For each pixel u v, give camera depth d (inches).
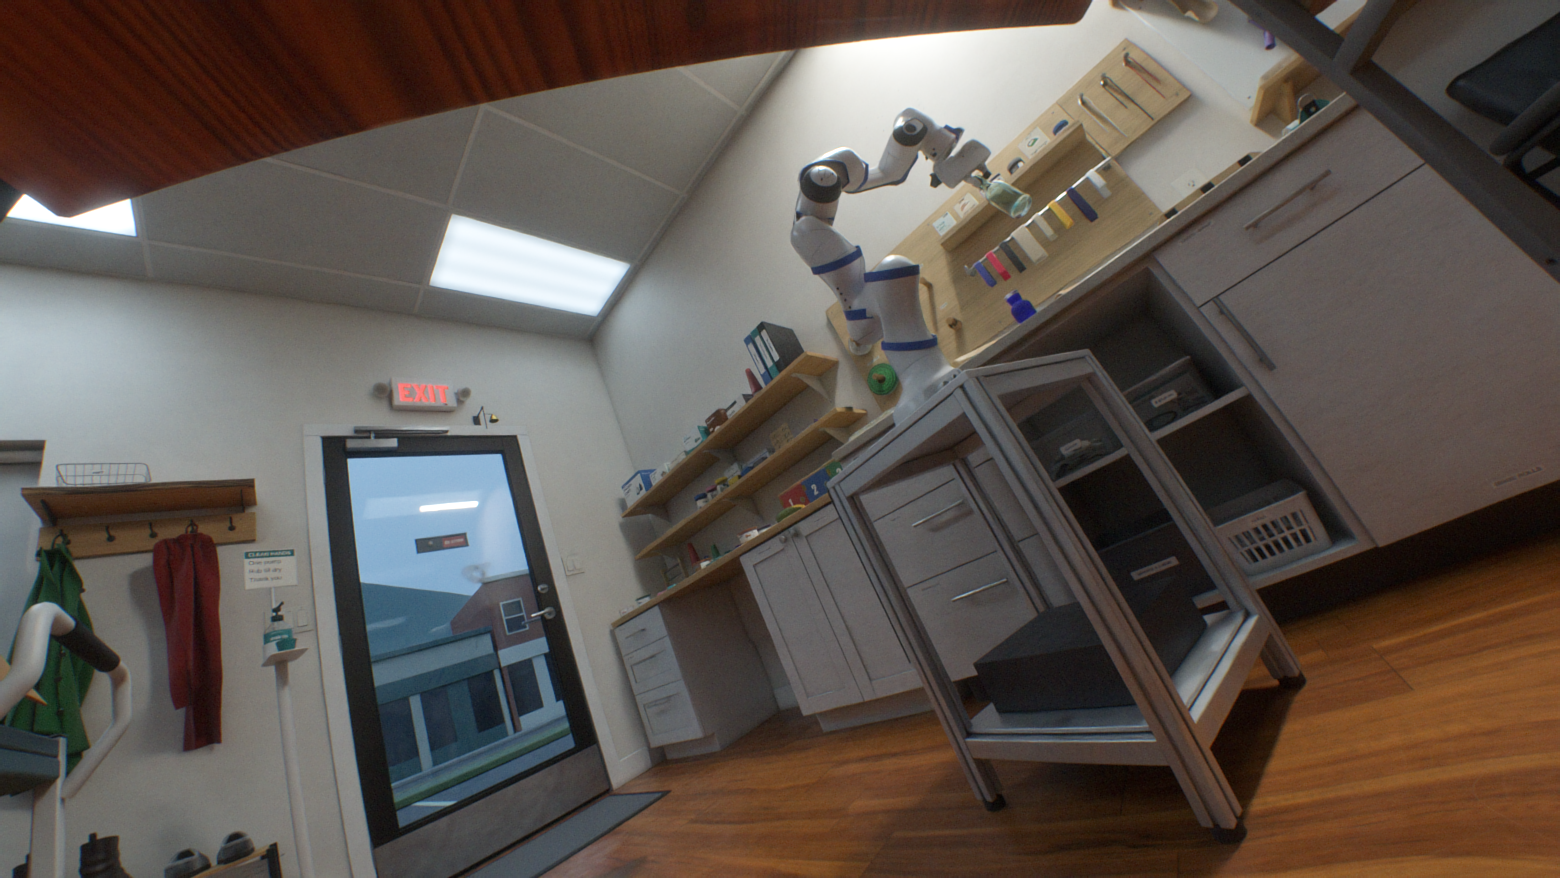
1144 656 22.71
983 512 47.47
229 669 64.01
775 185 99.79
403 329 112.05
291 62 5.44
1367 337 31.00
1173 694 22.21
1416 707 20.38
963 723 34.68
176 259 79.98
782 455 87.86
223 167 6.10
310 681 69.77
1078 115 61.36
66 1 4.02
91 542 59.40
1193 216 37.85
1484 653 20.64
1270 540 36.63
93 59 4.48
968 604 52.62
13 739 16.53
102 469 64.38
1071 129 58.76
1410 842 14.79
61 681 48.24
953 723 34.33
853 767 52.44
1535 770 14.44
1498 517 27.62
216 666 61.09
